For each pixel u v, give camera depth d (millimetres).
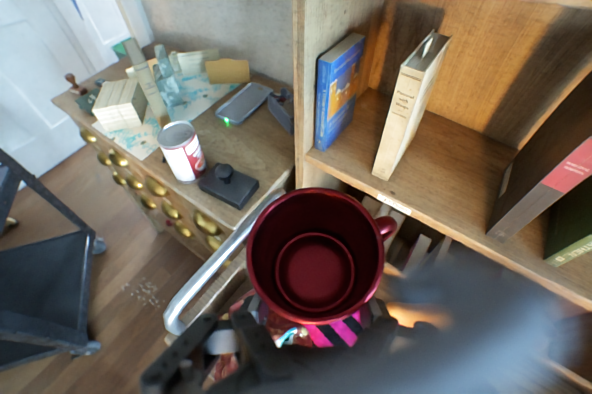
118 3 729
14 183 908
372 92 633
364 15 455
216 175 546
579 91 333
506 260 400
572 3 195
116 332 1227
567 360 678
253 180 581
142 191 948
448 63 503
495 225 398
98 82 845
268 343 121
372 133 554
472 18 431
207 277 411
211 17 814
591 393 400
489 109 514
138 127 722
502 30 418
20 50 1427
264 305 185
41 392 1090
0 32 1346
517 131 508
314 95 446
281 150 657
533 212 346
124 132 714
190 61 822
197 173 597
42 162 1763
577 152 270
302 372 110
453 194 468
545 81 429
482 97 507
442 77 529
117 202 1653
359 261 238
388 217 205
